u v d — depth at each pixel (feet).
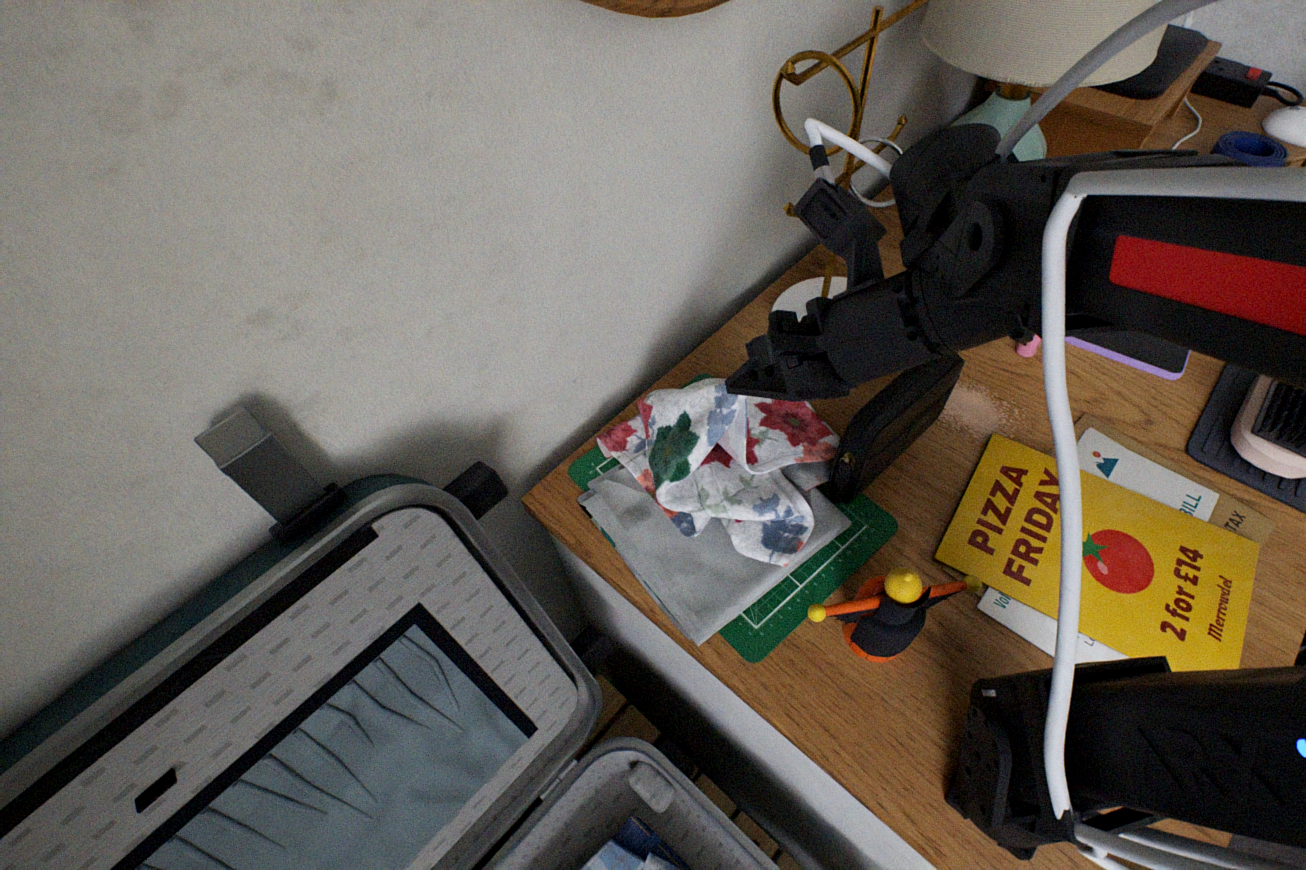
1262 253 0.548
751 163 1.985
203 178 0.932
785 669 1.522
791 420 1.887
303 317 1.164
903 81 2.463
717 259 2.140
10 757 1.058
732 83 1.712
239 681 1.278
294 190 1.036
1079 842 0.868
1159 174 0.572
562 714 1.972
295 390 1.231
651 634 1.978
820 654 1.537
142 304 0.959
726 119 1.776
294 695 1.366
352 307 1.228
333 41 0.963
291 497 1.261
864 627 1.402
